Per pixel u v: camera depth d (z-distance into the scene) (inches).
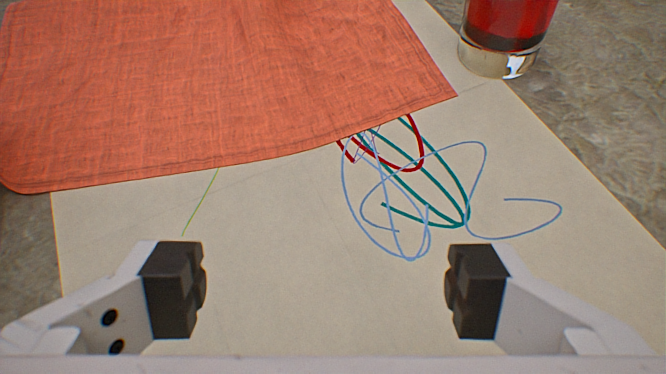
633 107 11.37
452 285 4.45
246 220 10.35
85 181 11.20
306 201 10.51
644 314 8.64
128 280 3.72
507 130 11.23
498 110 11.60
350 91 12.24
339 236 9.97
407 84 12.24
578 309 3.46
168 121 12.10
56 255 10.20
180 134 11.82
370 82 12.38
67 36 14.24
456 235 9.79
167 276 3.82
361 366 2.52
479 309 4.03
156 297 3.90
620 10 13.37
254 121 11.89
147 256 4.06
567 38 12.88
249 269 9.69
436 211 10.14
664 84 11.71
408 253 9.64
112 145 11.78
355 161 11.04
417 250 9.66
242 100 12.33
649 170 10.36
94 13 14.57
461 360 2.59
